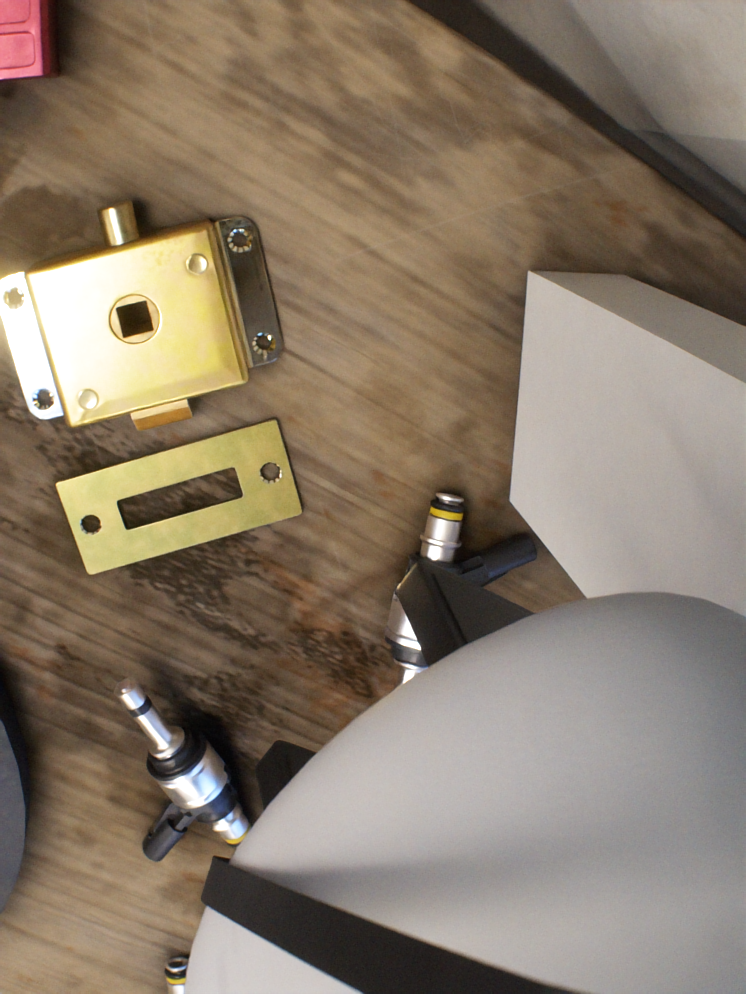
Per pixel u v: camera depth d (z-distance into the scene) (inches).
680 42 10.38
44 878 13.85
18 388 11.73
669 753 2.82
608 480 9.92
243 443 12.29
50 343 11.08
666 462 8.67
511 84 11.48
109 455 12.14
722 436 7.71
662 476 8.76
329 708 13.62
